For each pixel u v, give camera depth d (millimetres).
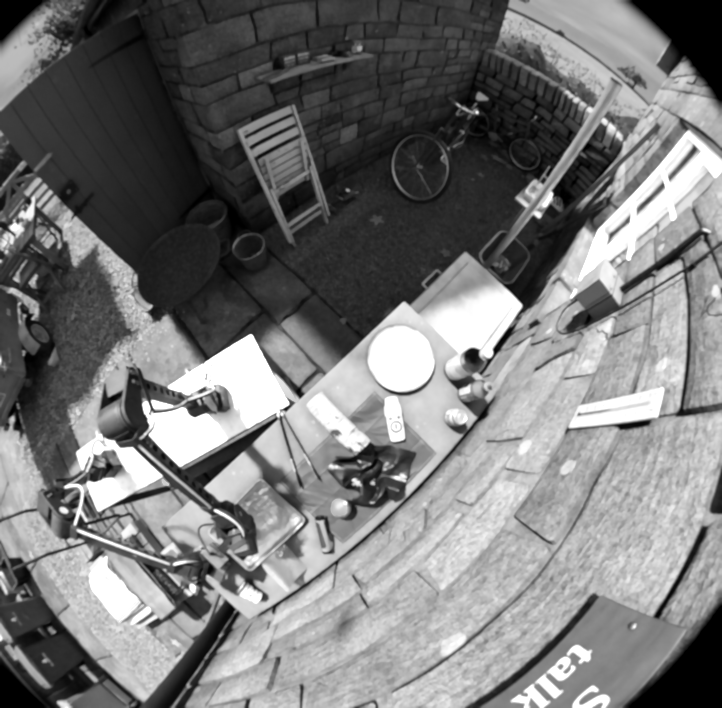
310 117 1487
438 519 597
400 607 388
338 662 315
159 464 430
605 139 1365
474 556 380
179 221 1973
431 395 933
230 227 2079
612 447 288
